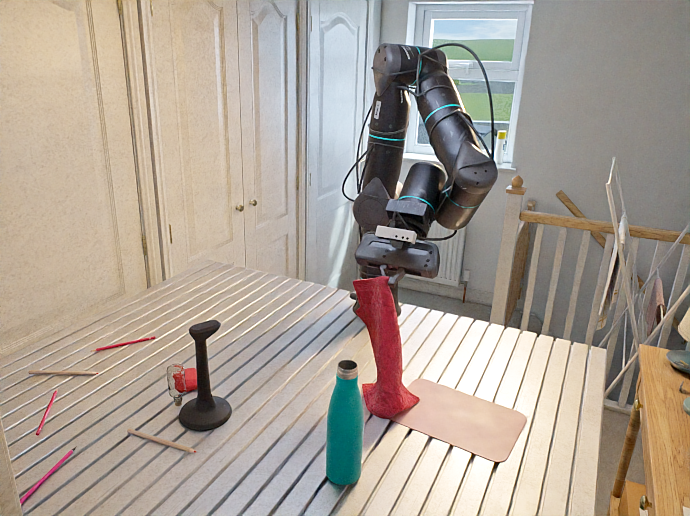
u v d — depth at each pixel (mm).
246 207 2619
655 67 3127
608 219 3479
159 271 2117
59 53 1597
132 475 1081
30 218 1604
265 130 2655
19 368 1416
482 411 1299
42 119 1585
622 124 3284
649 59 3128
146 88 1908
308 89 2934
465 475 1119
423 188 1337
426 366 1489
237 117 2431
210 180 2337
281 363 1475
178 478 1073
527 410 1310
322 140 3226
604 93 3274
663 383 1627
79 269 1796
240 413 1268
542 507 1032
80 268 1799
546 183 3569
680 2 2989
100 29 1708
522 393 1376
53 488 1039
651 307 2274
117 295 1970
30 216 1603
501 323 2935
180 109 2104
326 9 2993
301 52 2804
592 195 3475
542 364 1508
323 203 3384
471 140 1287
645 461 1495
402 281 4218
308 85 2926
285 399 1324
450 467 1122
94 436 1180
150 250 2060
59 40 1590
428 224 1321
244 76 2425
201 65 2160
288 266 3111
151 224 2036
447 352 1554
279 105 2731
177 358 1483
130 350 1515
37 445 1158
